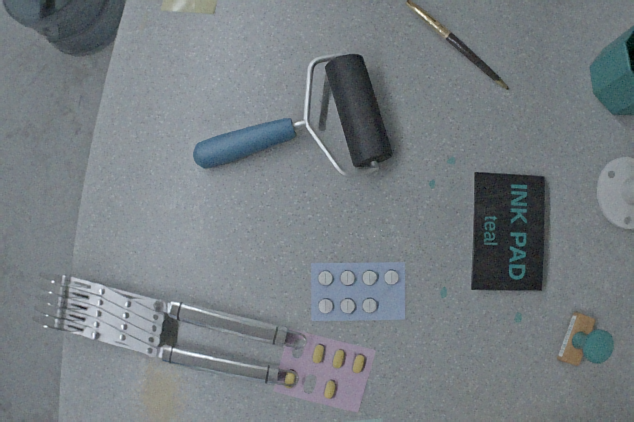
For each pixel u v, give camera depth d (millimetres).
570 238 512
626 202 500
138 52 542
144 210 528
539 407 499
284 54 537
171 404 510
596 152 519
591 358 436
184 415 509
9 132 1495
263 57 537
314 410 506
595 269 509
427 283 514
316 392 507
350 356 509
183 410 510
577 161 519
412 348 509
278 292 517
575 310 506
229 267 520
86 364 516
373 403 505
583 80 526
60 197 1471
